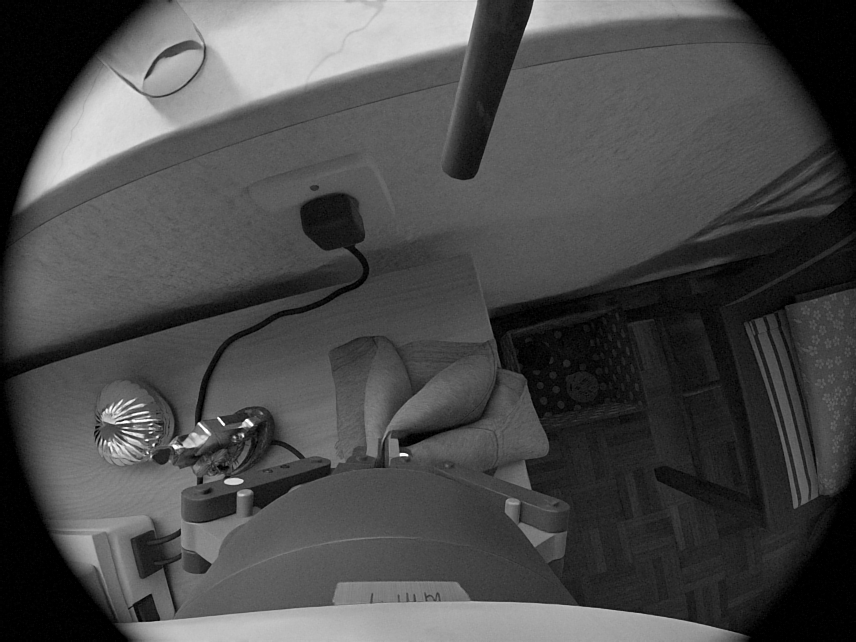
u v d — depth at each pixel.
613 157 0.301
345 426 0.319
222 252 0.313
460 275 0.364
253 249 0.323
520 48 0.145
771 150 0.332
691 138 0.289
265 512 0.067
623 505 0.999
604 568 0.979
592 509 1.005
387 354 0.319
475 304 0.359
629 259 0.692
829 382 0.535
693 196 0.427
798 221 0.669
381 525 0.051
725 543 0.957
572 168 0.307
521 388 0.345
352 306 0.368
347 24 0.146
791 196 0.496
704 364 1.033
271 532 0.054
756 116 0.266
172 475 0.359
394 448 0.183
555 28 0.139
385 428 0.231
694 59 0.196
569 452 1.031
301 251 0.350
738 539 0.955
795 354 0.580
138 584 0.298
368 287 0.369
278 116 0.153
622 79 0.208
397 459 0.163
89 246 0.245
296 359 0.365
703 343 1.041
